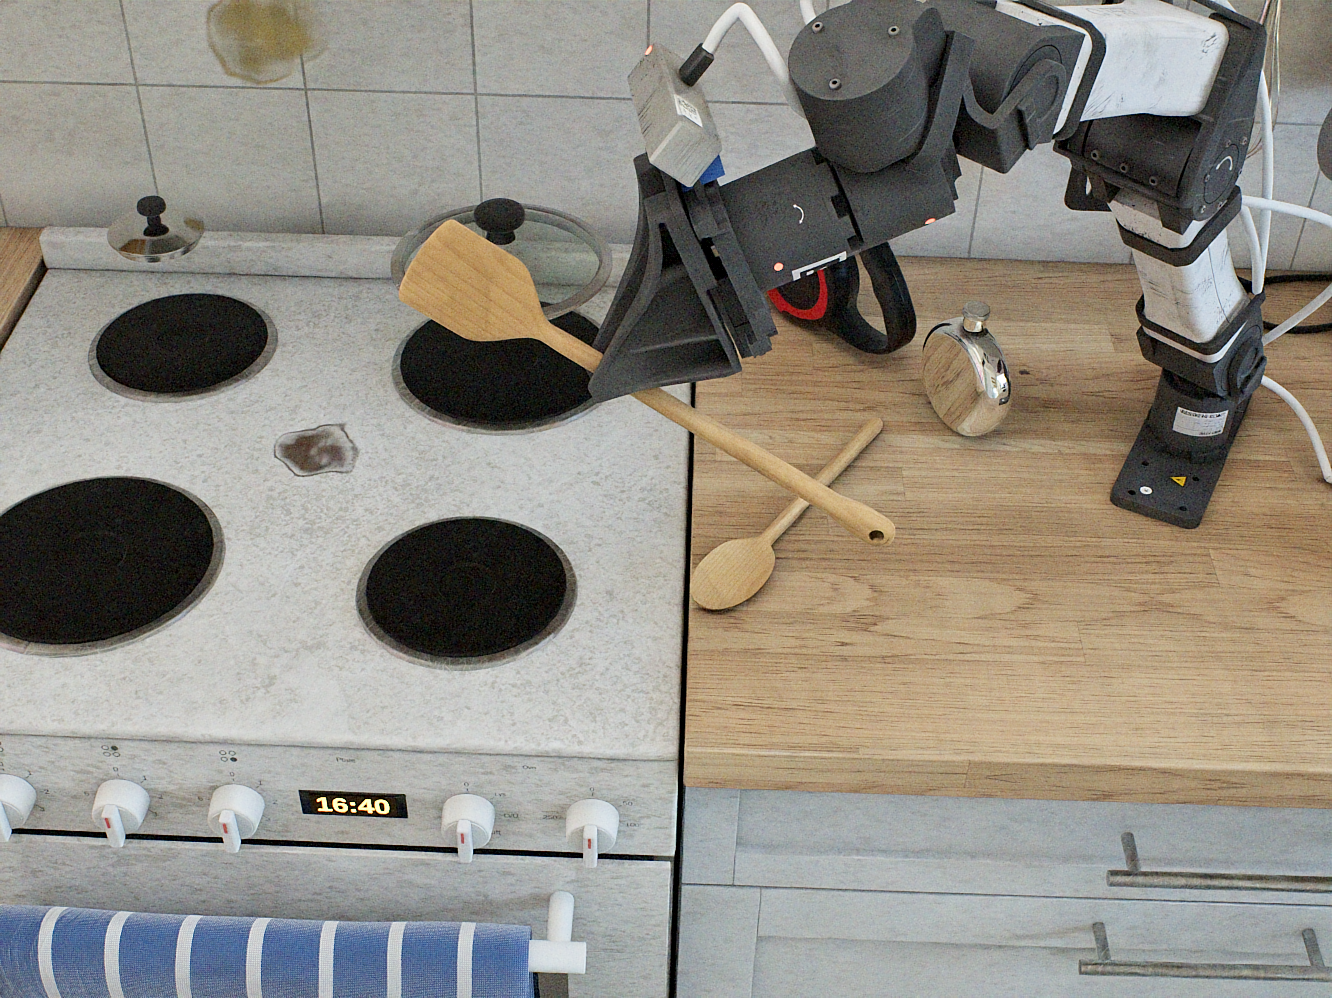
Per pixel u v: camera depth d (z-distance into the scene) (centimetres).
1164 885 116.9
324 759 113.2
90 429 136.0
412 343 144.5
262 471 132.3
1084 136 104.5
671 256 82.3
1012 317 149.3
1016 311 150.1
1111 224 153.7
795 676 115.6
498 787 114.5
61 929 116.5
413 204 154.8
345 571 123.8
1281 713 113.7
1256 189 150.8
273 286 152.2
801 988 135.3
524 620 119.2
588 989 128.7
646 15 142.1
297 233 157.2
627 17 142.3
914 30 75.3
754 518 128.0
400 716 113.1
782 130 148.7
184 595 120.5
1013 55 80.6
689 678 115.3
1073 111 86.5
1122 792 111.8
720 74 145.4
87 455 133.4
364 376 142.1
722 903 127.0
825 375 142.1
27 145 152.0
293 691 114.6
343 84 147.2
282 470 132.5
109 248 151.9
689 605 121.0
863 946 131.3
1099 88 89.7
